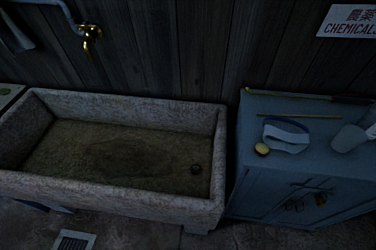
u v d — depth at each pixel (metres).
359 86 0.824
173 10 0.694
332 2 0.604
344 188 0.735
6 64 1.036
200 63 0.848
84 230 1.313
